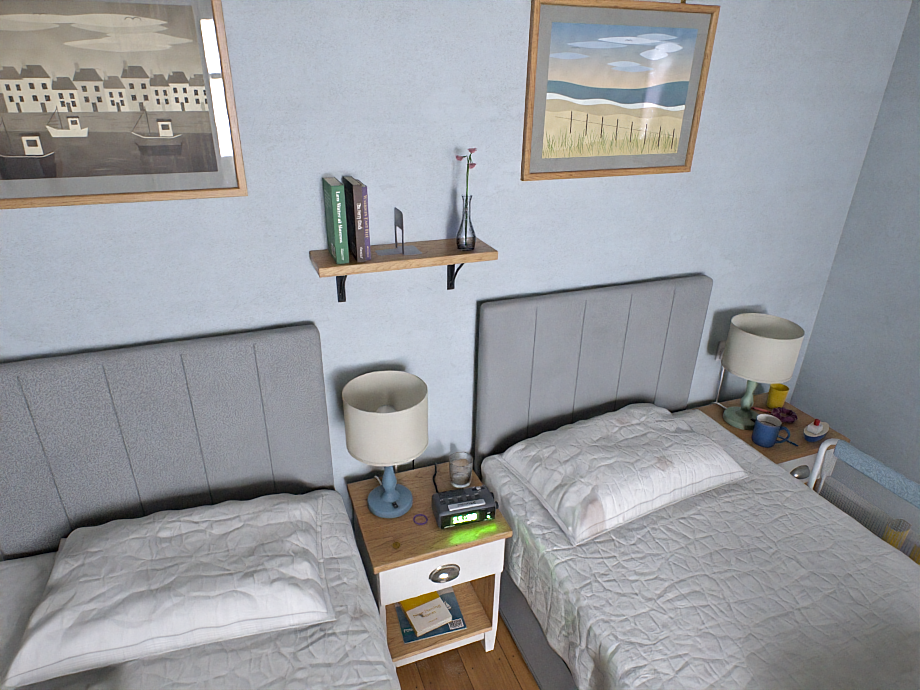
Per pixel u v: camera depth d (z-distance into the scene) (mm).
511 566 1829
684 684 1260
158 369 1508
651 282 2021
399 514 1765
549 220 1846
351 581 1496
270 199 1524
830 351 2465
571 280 1971
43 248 1388
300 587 1364
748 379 2096
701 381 2414
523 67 1618
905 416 2215
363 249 1514
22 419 1440
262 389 1634
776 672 1283
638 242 2006
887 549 1603
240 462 1703
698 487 1780
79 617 1265
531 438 1926
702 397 2457
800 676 1275
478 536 1699
